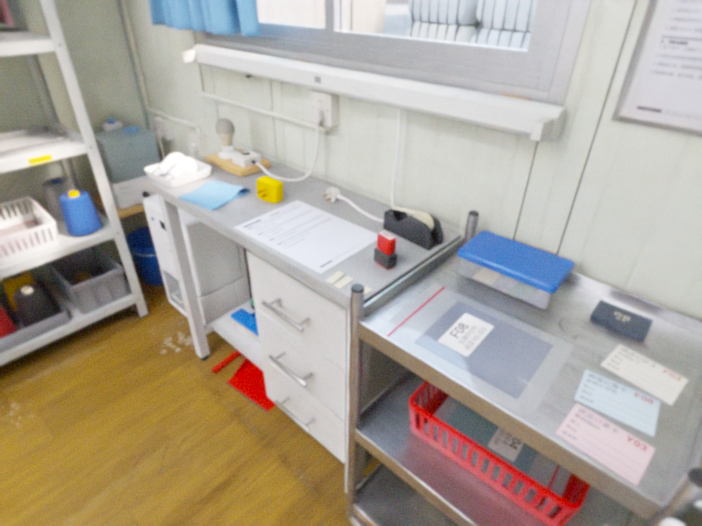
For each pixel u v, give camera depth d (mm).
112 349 1842
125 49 1921
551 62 805
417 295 863
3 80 1654
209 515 1275
